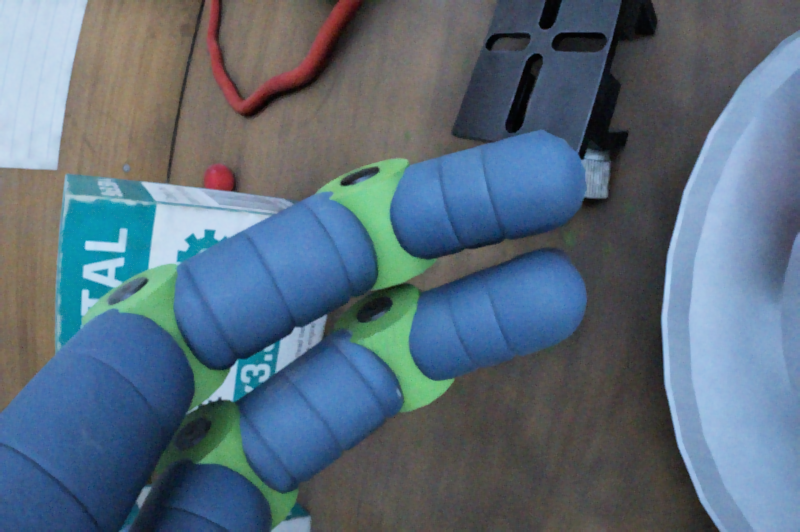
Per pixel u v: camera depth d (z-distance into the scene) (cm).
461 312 7.0
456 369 7.2
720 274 9.2
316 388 6.8
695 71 11.4
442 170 6.9
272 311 6.6
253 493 6.1
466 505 17.0
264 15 35.4
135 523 5.2
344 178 7.6
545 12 13.1
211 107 43.3
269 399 6.8
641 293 12.7
